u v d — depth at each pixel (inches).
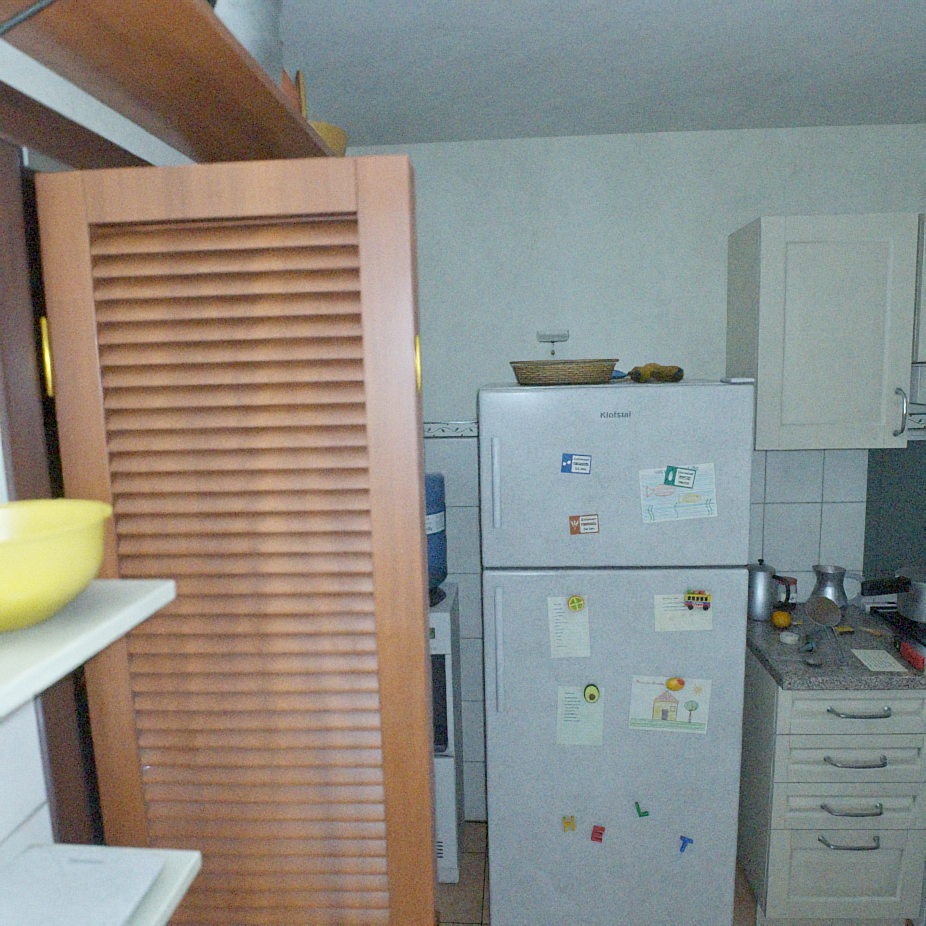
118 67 33.22
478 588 101.22
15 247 30.48
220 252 32.19
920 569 88.90
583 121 86.37
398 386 31.88
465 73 71.25
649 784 74.29
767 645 83.39
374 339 31.63
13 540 21.07
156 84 35.41
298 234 31.51
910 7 58.47
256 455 33.04
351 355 31.89
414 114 82.59
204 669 34.29
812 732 76.96
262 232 31.75
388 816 34.87
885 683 74.06
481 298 95.66
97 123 37.38
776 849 79.19
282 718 34.71
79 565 23.35
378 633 33.55
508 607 72.72
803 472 95.51
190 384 33.10
